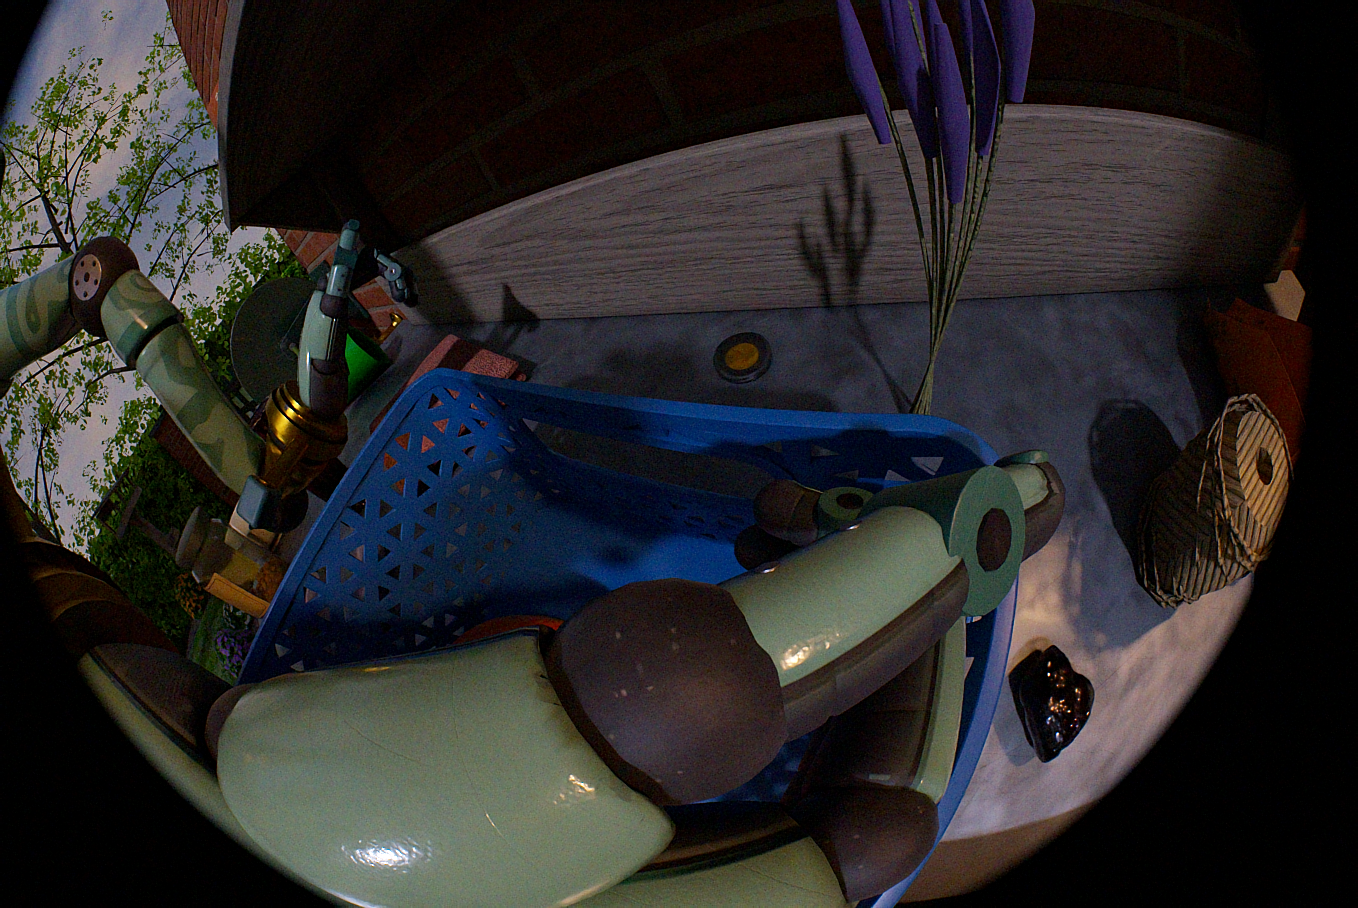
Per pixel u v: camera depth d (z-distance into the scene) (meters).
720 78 0.230
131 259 0.092
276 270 8.674
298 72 0.158
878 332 0.204
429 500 0.146
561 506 0.198
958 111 0.054
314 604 0.086
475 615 0.149
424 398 0.150
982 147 0.065
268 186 0.315
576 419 0.113
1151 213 0.076
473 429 0.165
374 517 0.122
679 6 0.201
